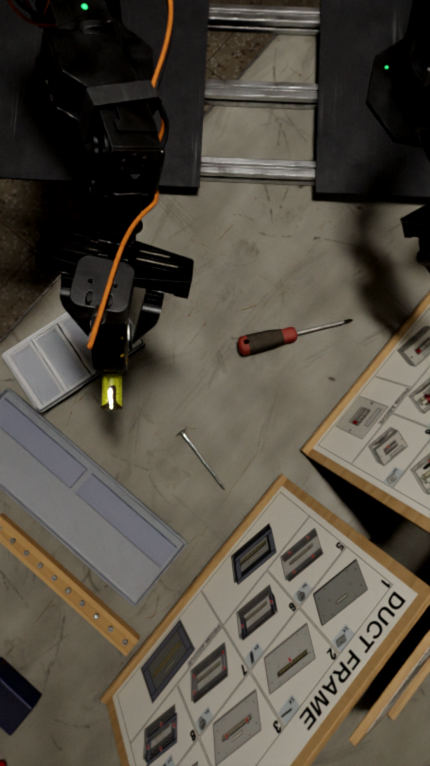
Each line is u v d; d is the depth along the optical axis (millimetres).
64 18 432
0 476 843
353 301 885
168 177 874
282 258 894
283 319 881
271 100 907
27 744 799
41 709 805
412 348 828
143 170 439
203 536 837
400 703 792
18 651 815
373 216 904
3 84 893
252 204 906
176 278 490
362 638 575
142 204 472
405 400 764
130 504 838
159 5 912
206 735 635
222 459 852
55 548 834
